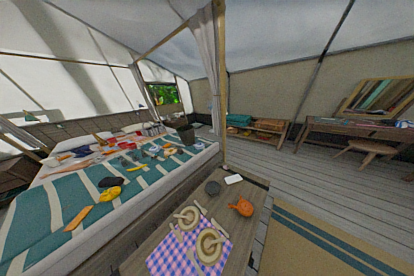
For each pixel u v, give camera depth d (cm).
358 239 68.5
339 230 73.3
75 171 89.7
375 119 126.8
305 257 62.7
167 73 240.9
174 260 42.7
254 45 129.8
